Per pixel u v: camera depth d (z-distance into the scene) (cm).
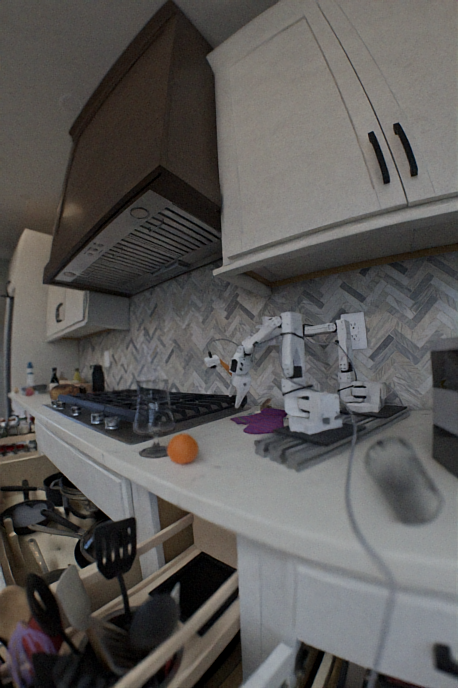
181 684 18.4
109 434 56.5
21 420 108.5
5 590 19.4
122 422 69.7
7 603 19.0
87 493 58.2
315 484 29.8
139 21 66.6
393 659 14.1
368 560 16.2
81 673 15.2
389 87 39.7
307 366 84.8
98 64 83.4
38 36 61.7
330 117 49.9
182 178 56.5
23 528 59.6
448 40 29.4
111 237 82.4
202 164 68.2
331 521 21.3
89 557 48.9
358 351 74.2
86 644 22.6
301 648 23.7
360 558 16.7
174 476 34.9
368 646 15.9
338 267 78.7
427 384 61.0
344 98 46.4
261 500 27.1
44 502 77.6
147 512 42.5
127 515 44.5
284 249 57.4
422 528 17.2
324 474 32.4
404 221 40.8
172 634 22.1
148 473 35.9
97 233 77.3
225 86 72.7
